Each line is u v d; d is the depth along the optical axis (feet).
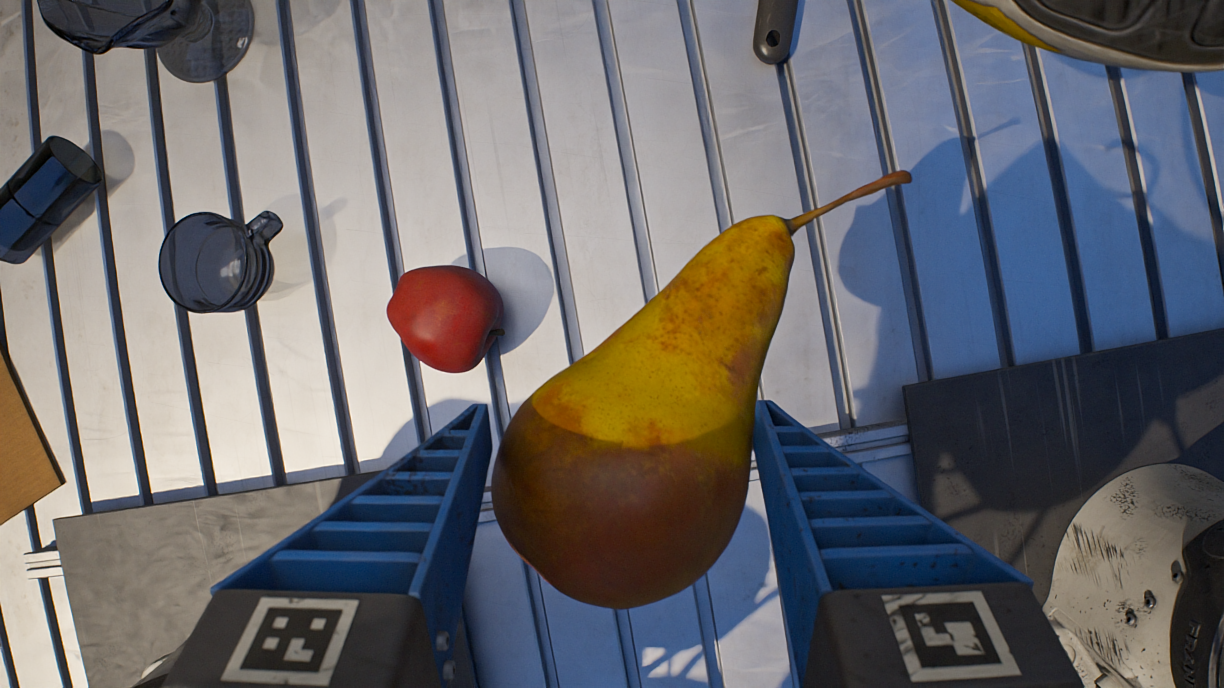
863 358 1.579
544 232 1.632
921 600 0.417
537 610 1.689
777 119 1.585
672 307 0.673
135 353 1.722
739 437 0.647
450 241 1.650
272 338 1.690
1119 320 1.529
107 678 1.655
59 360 1.749
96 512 1.656
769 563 1.604
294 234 1.681
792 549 0.506
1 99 1.747
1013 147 1.542
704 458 0.615
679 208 1.606
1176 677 1.102
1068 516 1.463
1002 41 1.539
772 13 1.530
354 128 1.664
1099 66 1.521
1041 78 1.540
